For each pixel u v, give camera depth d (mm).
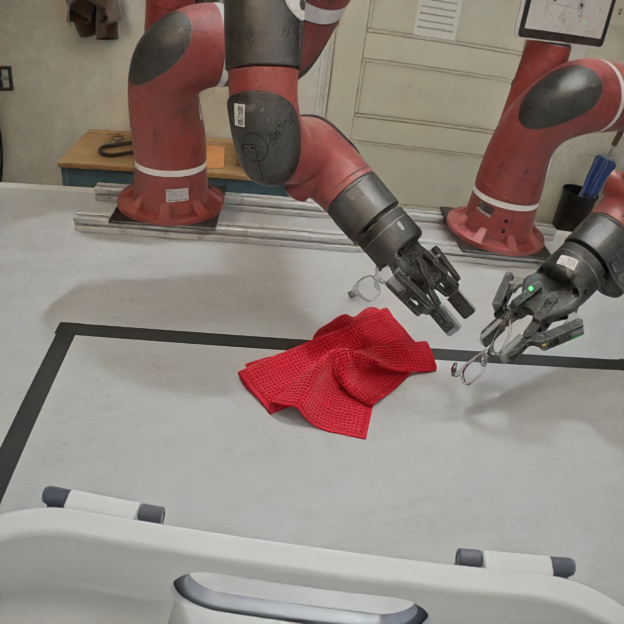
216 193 1145
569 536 616
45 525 174
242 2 563
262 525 590
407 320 935
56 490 184
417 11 2073
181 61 843
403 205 2544
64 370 743
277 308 920
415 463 685
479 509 637
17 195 1147
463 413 768
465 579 176
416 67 2191
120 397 717
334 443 698
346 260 1074
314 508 616
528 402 801
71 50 2075
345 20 2074
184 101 928
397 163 2435
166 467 637
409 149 2400
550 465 704
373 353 816
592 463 713
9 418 662
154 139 966
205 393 742
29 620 175
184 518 585
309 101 2229
